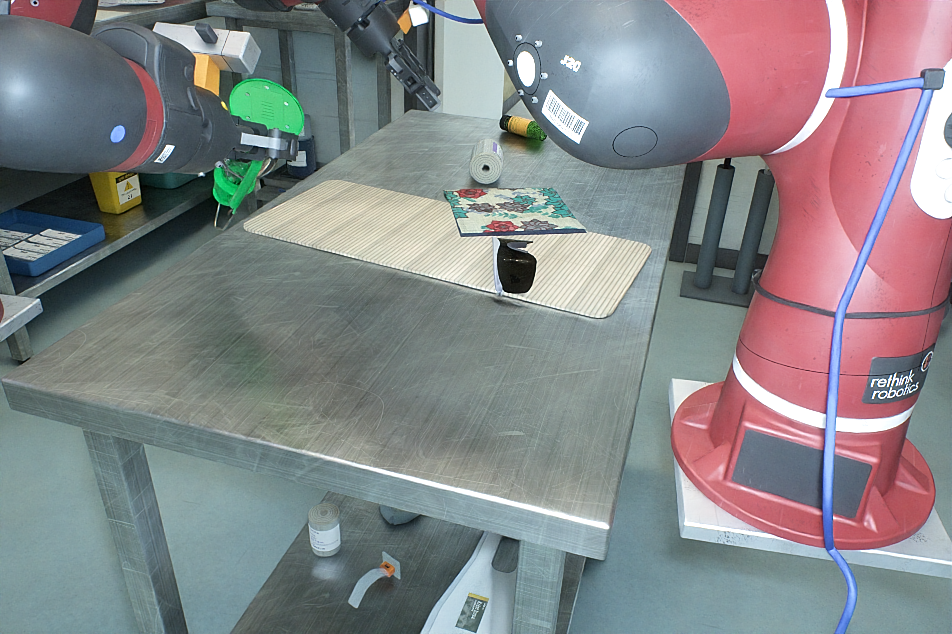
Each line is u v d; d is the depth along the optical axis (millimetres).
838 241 513
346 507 1423
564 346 821
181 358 775
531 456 662
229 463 692
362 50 1153
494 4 493
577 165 1354
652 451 1912
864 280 508
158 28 644
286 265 968
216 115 621
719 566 1594
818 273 523
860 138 486
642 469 1851
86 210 2608
